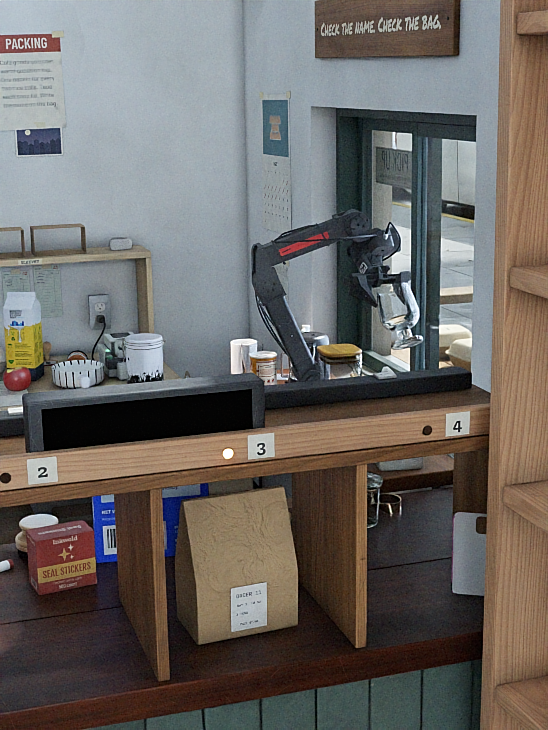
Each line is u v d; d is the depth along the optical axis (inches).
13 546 89.13
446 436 70.99
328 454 68.75
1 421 72.66
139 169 152.52
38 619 76.99
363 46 113.84
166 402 65.90
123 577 77.24
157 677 68.81
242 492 74.26
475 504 82.65
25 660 71.49
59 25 145.50
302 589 80.93
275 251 109.30
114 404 64.99
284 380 131.88
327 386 79.02
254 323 159.30
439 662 73.85
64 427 64.41
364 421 69.09
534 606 70.51
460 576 79.48
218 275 158.93
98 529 85.19
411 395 81.03
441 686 76.70
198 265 157.77
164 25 149.46
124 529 75.16
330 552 75.29
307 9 129.37
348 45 117.42
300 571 81.61
